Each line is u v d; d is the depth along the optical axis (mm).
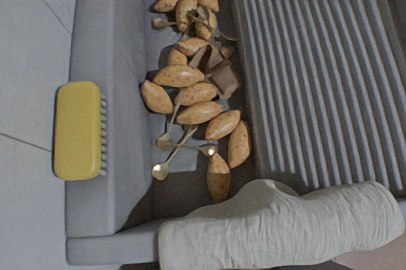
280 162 502
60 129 306
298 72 509
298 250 301
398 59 405
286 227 304
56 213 310
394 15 417
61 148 301
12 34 253
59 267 298
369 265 1081
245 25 597
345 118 444
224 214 399
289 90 514
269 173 516
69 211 325
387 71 414
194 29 683
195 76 574
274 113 525
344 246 305
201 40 615
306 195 373
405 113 389
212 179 545
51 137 317
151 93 542
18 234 236
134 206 421
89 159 297
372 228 306
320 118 471
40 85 299
